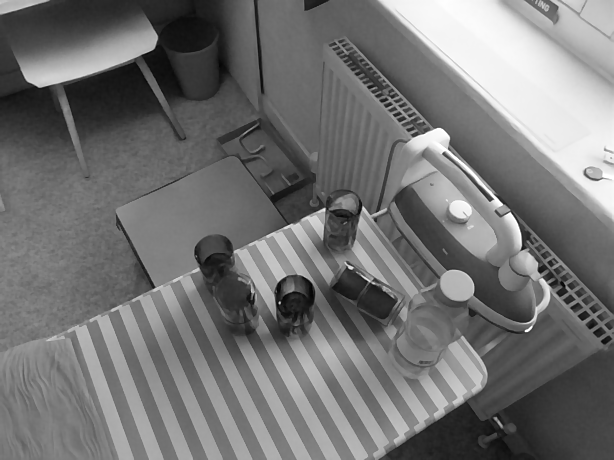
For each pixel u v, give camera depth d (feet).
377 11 3.580
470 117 3.178
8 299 5.325
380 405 1.991
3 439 1.902
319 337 2.141
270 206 4.858
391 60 3.686
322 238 2.408
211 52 6.356
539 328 2.985
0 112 6.804
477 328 3.609
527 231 2.953
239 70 6.777
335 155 4.569
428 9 3.266
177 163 6.351
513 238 1.985
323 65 4.033
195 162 6.362
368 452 1.898
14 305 5.288
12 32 5.315
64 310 5.263
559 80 2.918
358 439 1.923
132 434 1.925
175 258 4.533
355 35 3.982
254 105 6.853
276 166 6.327
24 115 6.778
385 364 2.081
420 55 3.359
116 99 6.959
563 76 2.937
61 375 2.029
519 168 2.983
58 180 6.188
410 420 1.962
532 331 3.060
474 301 2.208
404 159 2.267
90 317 5.224
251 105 6.920
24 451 1.880
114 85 7.110
